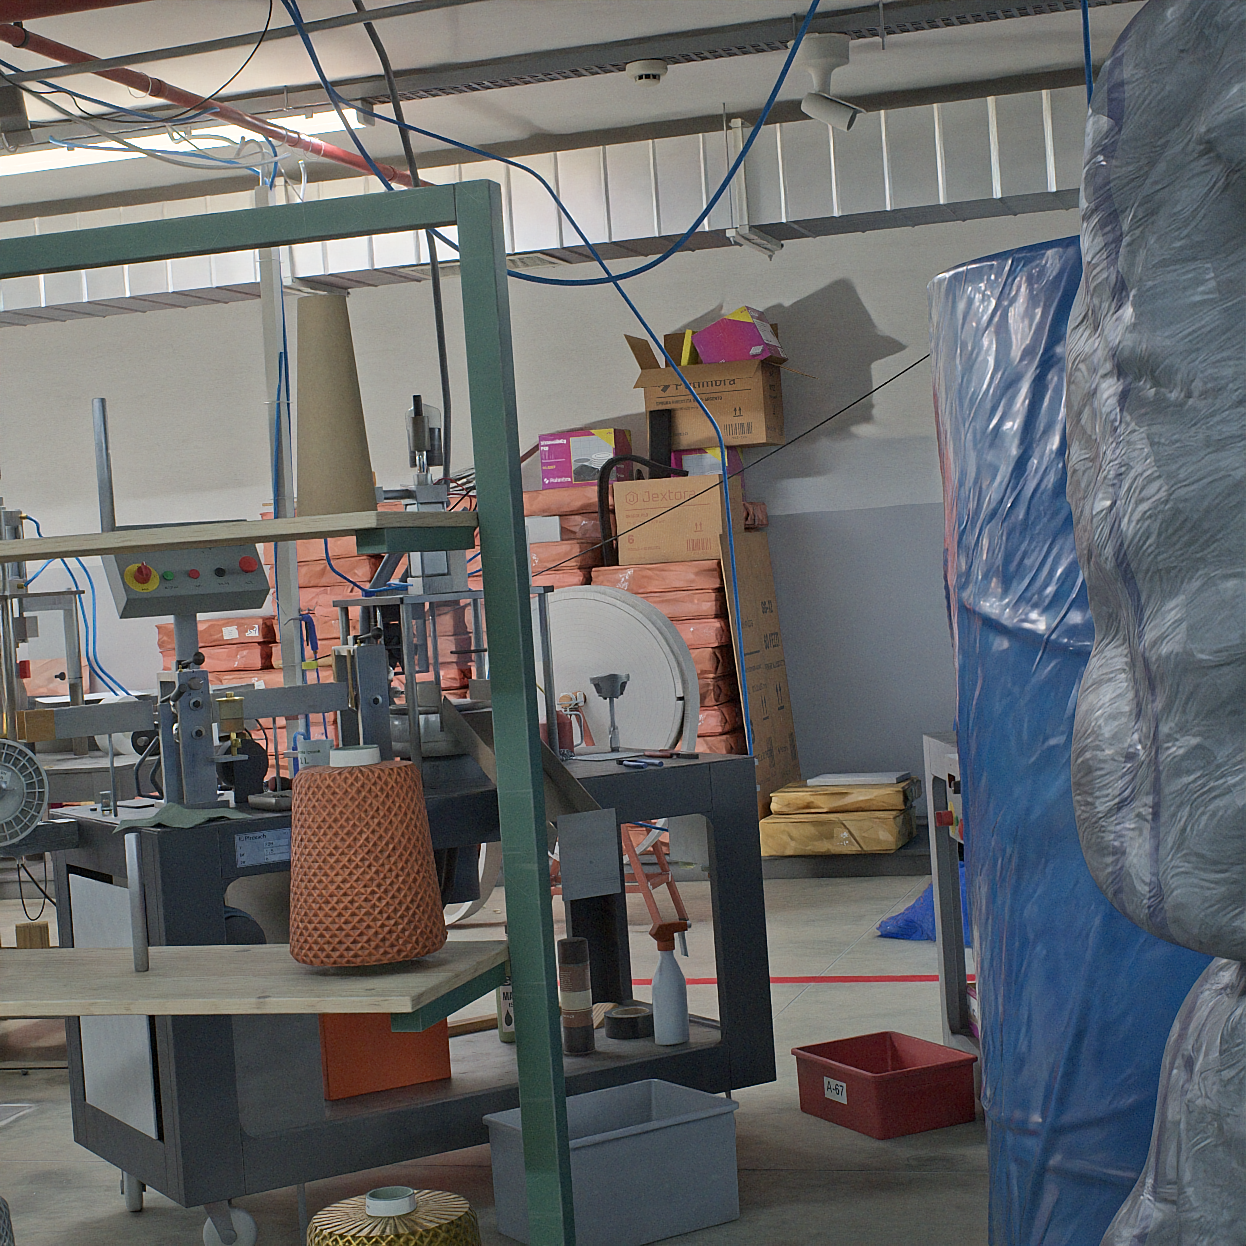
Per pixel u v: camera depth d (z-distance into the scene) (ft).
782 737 30.343
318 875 5.584
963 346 9.629
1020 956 9.547
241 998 5.427
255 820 13.650
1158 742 5.784
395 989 5.399
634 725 24.928
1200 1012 6.328
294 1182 13.744
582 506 30.674
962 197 23.134
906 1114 15.601
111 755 14.360
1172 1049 6.422
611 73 21.873
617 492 29.204
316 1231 5.661
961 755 10.022
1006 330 9.296
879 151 23.360
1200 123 5.456
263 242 6.040
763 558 30.670
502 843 5.912
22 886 31.420
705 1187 13.768
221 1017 13.519
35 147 22.311
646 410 30.400
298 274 25.317
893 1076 15.513
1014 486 9.300
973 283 9.495
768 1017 15.549
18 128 16.660
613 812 14.024
